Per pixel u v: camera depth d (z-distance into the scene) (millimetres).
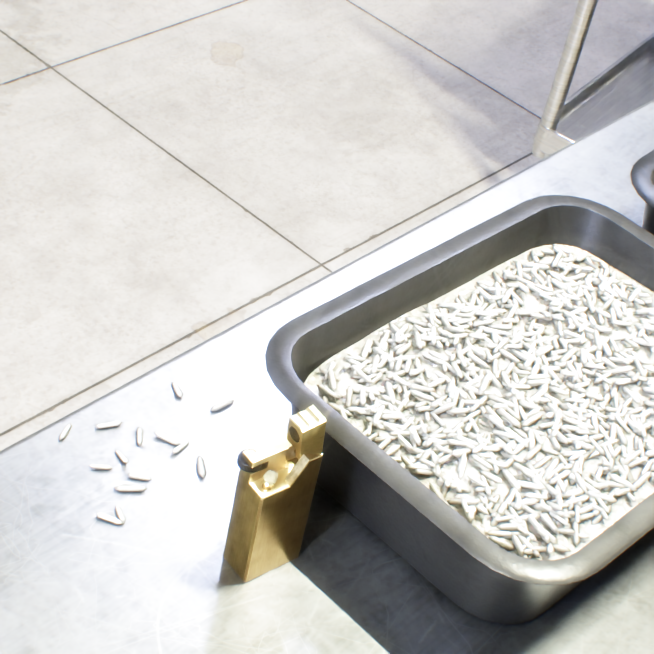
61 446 495
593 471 489
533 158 2329
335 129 2293
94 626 442
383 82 2427
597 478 482
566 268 567
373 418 482
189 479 494
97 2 2465
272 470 445
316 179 2180
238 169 2165
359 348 515
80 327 1843
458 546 450
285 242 2050
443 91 2439
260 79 2368
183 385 528
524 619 465
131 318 1873
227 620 452
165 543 471
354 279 592
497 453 482
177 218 2049
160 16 2465
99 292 1900
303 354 497
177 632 445
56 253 1945
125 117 2218
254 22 2505
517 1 2735
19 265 1914
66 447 495
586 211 580
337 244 2067
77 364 1791
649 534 512
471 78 2488
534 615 465
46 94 2228
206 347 546
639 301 557
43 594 448
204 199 2094
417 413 493
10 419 1702
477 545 433
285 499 447
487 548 433
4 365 1768
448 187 2225
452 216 638
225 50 2418
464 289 552
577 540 460
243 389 532
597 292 560
